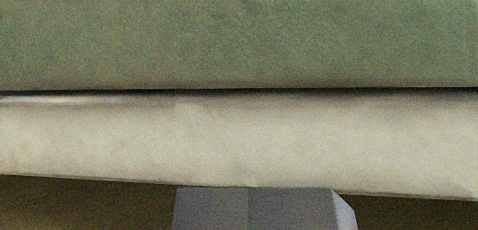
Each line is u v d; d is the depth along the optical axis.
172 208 0.340
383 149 0.226
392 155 0.225
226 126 0.247
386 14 0.214
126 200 0.355
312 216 0.098
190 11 0.241
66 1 0.261
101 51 0.261
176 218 0.098
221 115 0.247
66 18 0.263
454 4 0.206
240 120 0.244
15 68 0.280
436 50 0.211
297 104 0.235
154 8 0.247
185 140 0.255
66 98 0.276
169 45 0.248
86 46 0.263
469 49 0.207
